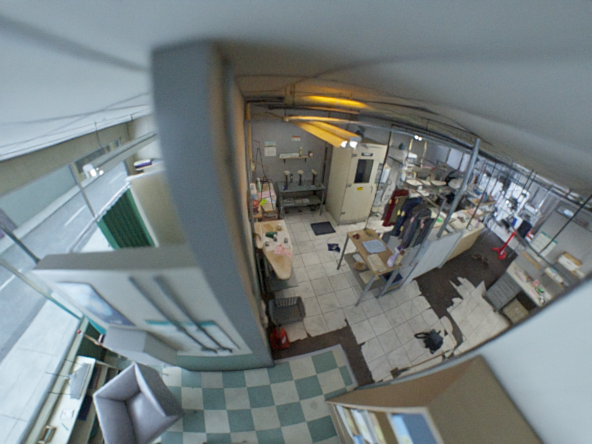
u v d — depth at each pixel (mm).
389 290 2819
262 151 3907
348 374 1705
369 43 214
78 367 703
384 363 1769
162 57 181
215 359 1200
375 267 2151
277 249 2347
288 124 3681
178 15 101
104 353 1230
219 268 512
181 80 222
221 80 378
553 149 207
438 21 85
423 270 2842
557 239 1094
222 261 498
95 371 844
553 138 171
